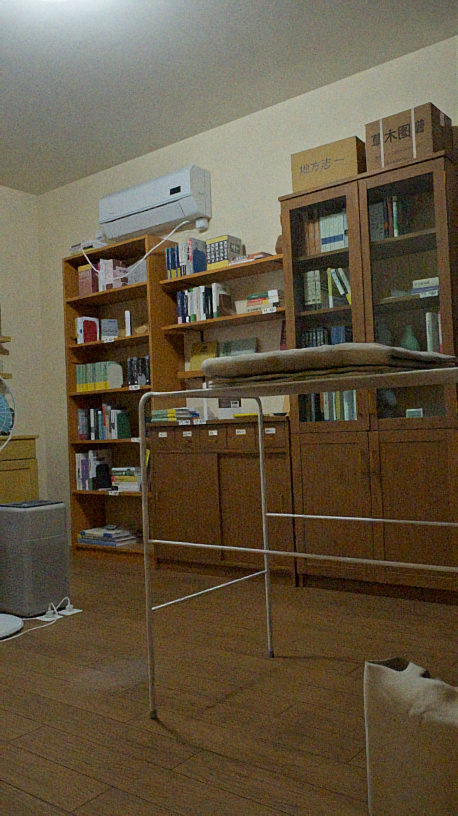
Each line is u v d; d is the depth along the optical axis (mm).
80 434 4613
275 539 3541
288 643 2569
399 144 3174
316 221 3497
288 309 3463
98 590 3561
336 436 3297
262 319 3921
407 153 3148
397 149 3180
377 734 1398
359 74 3622
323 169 3408
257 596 3296
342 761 1658
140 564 4206
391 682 1383
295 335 3443
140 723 1922
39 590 3100
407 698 1350
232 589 3459
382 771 1392
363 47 3380
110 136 4276
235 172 4120
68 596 3227
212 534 3767
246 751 1730
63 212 5093
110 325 4526
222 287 4029
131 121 4081
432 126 3080
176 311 4324
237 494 3691
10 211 5084
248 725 1880
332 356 1654
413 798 1344
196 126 4186
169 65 3471
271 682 2187
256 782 1578
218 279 4116
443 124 3184
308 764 1651
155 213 4287
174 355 4286
